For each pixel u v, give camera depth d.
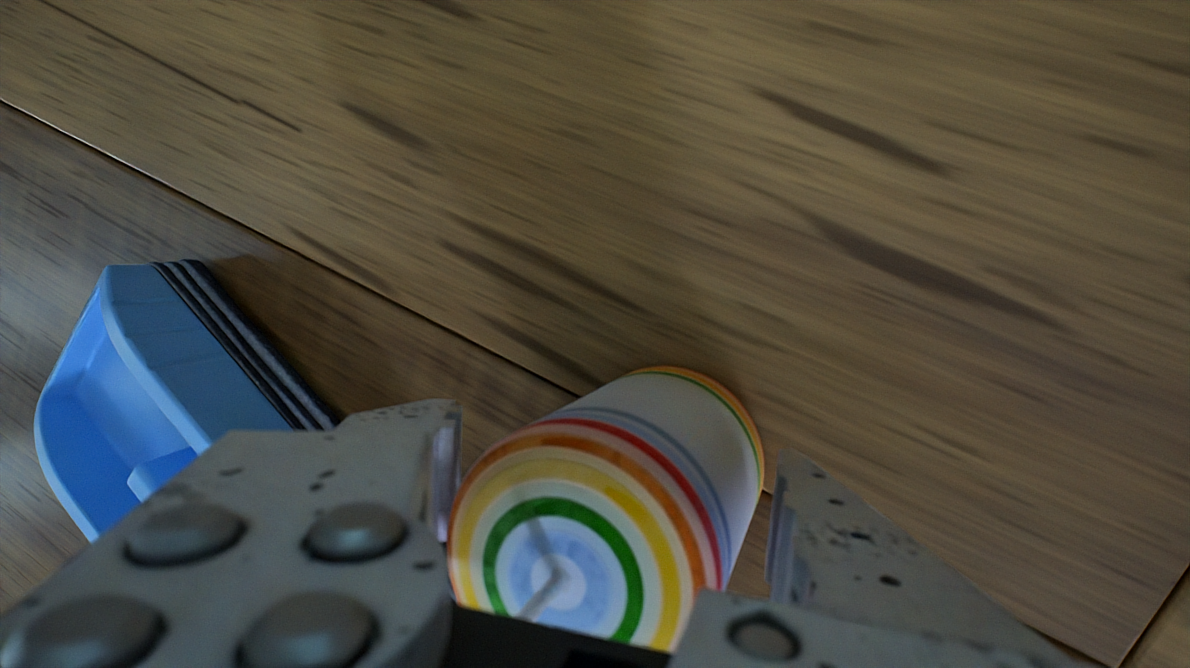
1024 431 0.116
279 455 0.052
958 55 0.114
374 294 0.164
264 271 0.175
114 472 0.167
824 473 0.091
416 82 0.153
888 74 0.118
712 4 0.128
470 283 0.153
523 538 0.086
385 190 0.159
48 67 0.197
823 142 0.123
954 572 0.063
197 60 0.176
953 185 0.116
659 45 0.132
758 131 0.127
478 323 0.154
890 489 0.125
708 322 0.134
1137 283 0.108
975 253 0.116
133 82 0.185
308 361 0.173
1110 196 0.108
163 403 0.141
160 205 0.187
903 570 0.062
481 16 0.145
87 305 0.160
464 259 0.153
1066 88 0.109
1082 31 0.107
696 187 0.132
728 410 0.121
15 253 0.212
